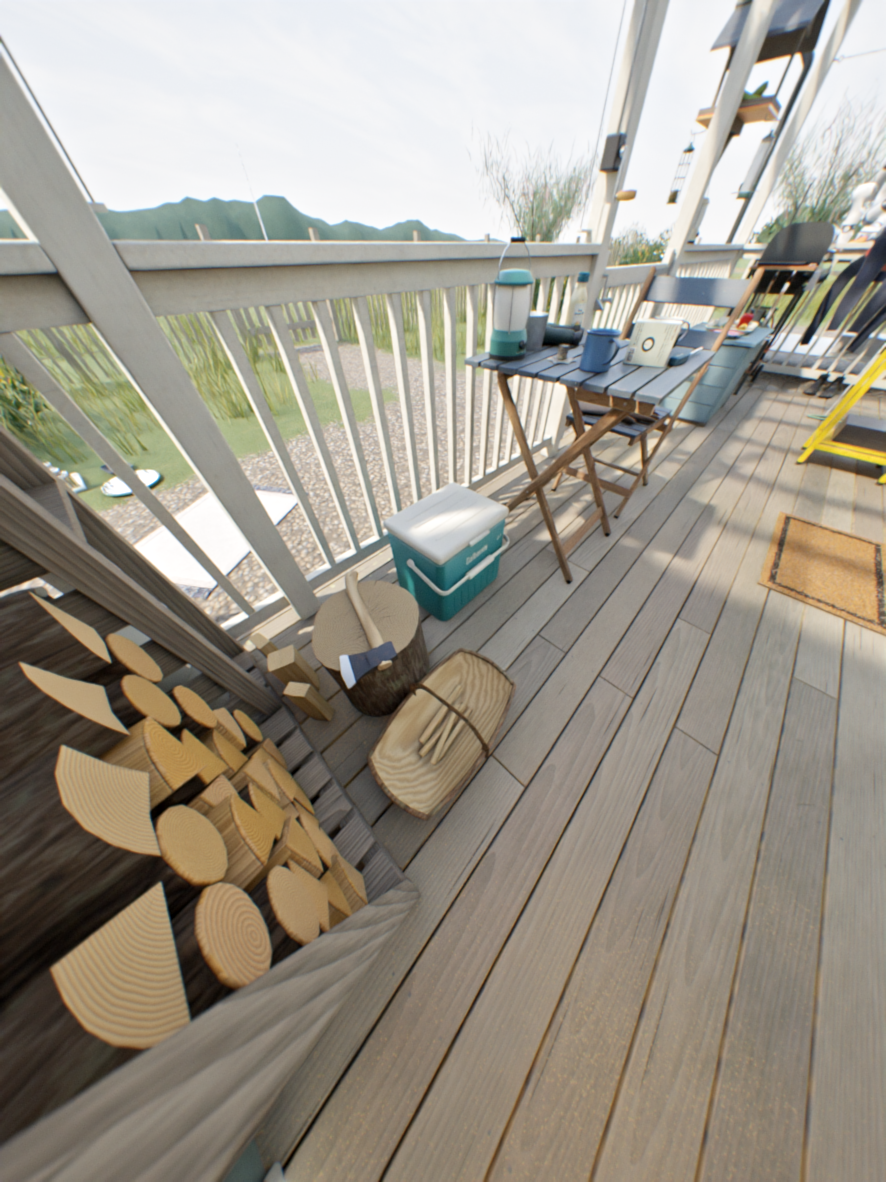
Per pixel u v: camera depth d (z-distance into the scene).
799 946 0.615
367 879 0.616
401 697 0.891
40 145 0.397
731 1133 0.486
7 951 0.215
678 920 0.640
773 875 0.684
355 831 0.667
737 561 1.366
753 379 3.102
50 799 0.224
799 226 2.189
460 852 0.713
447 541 0.930
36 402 2.432
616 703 0.945
